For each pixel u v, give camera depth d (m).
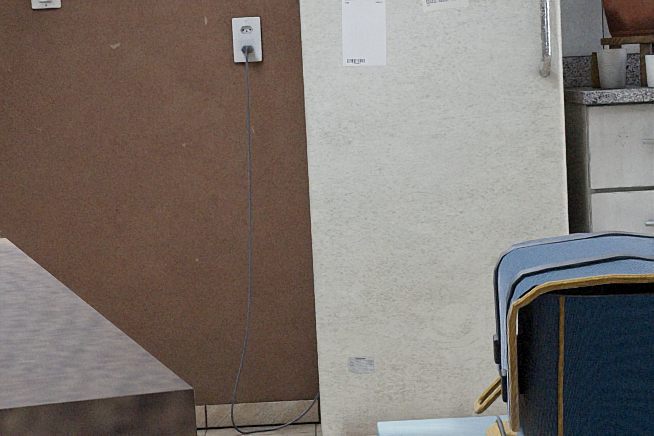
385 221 3.818
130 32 4.396
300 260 4.457
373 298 3.835
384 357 3.848
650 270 1.203
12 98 4.410
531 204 3.817
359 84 3.788
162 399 0.426
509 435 1.366
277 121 4.421
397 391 3.856
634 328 1.199
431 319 3.841
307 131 3.806
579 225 4.064
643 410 1.198
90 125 4.418
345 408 3.859
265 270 4.458
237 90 4.412
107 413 0.422
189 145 4.425
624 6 4.116
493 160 3.807
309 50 3.780
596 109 3.861
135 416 0.425
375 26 3.776
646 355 1.198
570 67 4.391
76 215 4.441
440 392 3.857
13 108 4.413
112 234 4.446
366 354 3.847
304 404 4.485
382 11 3.773
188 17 4.393
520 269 1.278
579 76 4.393
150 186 4.435
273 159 4.430
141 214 4.442
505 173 3.810
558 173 3.811
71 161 4.427
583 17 4.393
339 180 3.809
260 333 4.474
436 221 3.819
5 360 0.486
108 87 4.409
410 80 3.788
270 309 4.468
